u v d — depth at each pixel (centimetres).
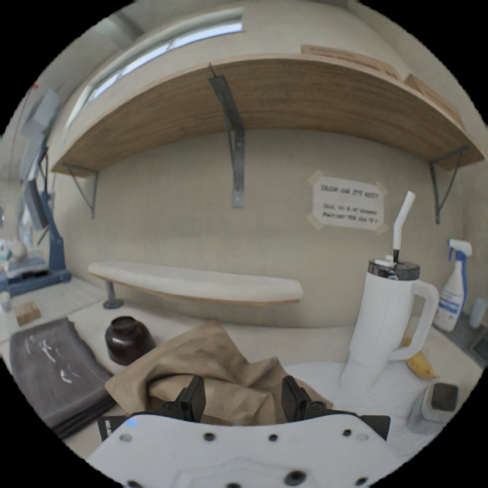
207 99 25.3
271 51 33.1
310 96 22.7
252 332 38.4
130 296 51.6
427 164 28.3
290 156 37.9
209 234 43.5
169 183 44.3
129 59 57.0
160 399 12.1
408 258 33.8
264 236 41.0
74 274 61.7
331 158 36.0
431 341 18.3
